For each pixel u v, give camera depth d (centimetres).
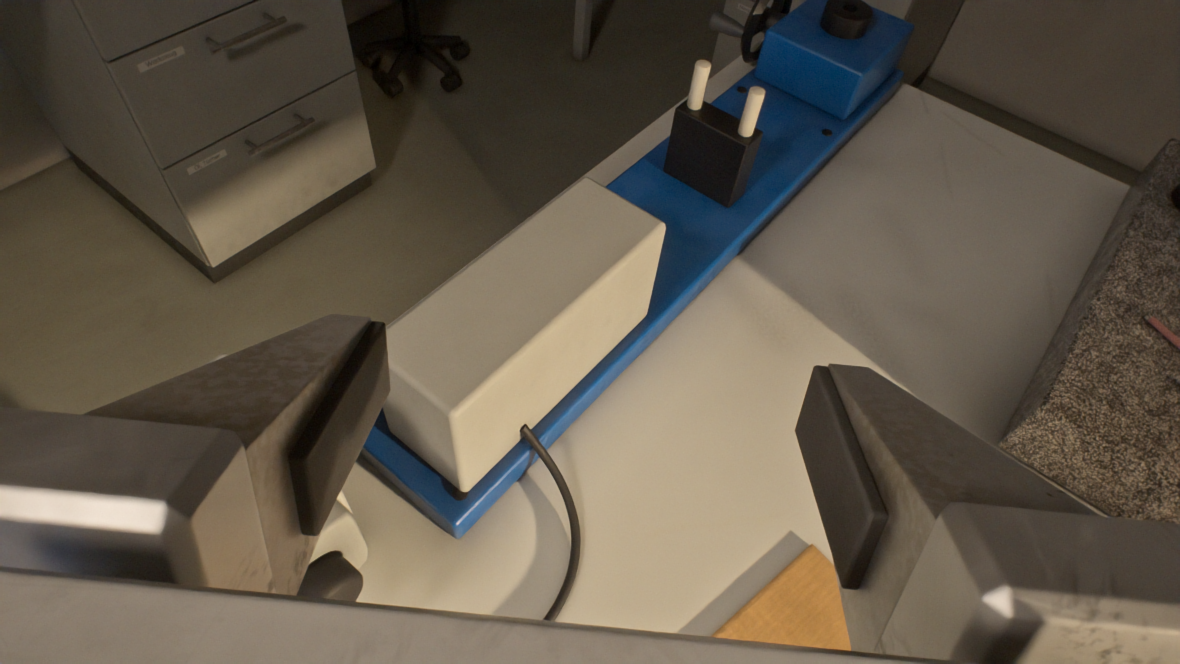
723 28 84.4
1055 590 5.5
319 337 9.1
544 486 54.8
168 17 130.4
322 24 156.5
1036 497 7.1
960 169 81.6
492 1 265.0
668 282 64.1
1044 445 55.4
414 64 238.1
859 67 76.1
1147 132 224.9
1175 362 56.9
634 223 52.5
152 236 185.2
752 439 58.6
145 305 172.1
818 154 76.5
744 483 56.2
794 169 74.7
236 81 147.9
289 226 186.4
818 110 81.2
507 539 52.1
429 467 51.7
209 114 147.1
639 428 58.4
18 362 160.3
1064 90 232.4
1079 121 235.0
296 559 8.1
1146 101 220.2
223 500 6.1
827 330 66.0
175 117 141.8
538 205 202.6
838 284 69.6
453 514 49.8
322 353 8.7
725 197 69.6
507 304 47.1
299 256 184.8
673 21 266.0
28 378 158.1
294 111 163.2
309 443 7.7
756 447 58.2
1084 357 56.6
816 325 66.3
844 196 77.3
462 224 195.9
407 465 51.7
